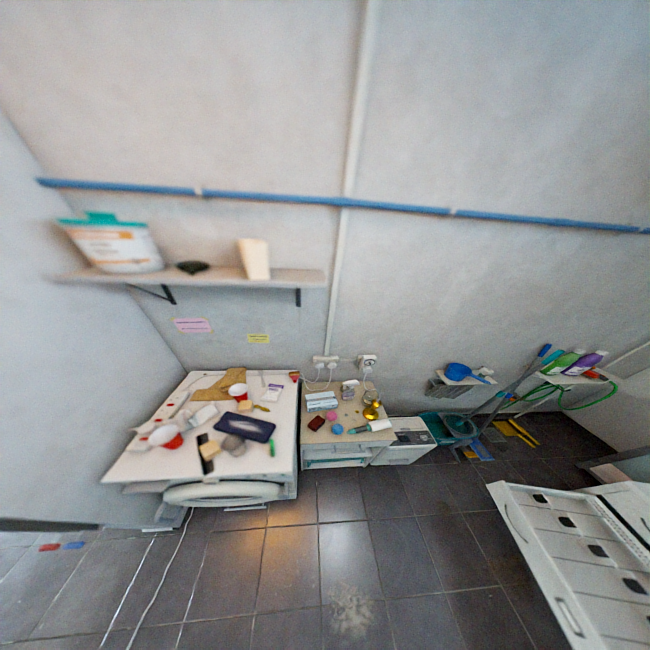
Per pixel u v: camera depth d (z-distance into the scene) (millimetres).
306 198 538
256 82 420
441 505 1210
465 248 703
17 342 454
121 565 942
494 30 393
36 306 485
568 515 856
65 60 388
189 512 1127
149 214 576
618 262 779
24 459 468
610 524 844
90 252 475
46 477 509
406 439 1148
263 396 908
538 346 1135
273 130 471
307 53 399
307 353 1060
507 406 1667
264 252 495
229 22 370
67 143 467
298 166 520
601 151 535
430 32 390
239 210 582
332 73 418
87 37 372
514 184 576
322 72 416
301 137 483
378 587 918
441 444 1517
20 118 436
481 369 1158
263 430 722
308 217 605
